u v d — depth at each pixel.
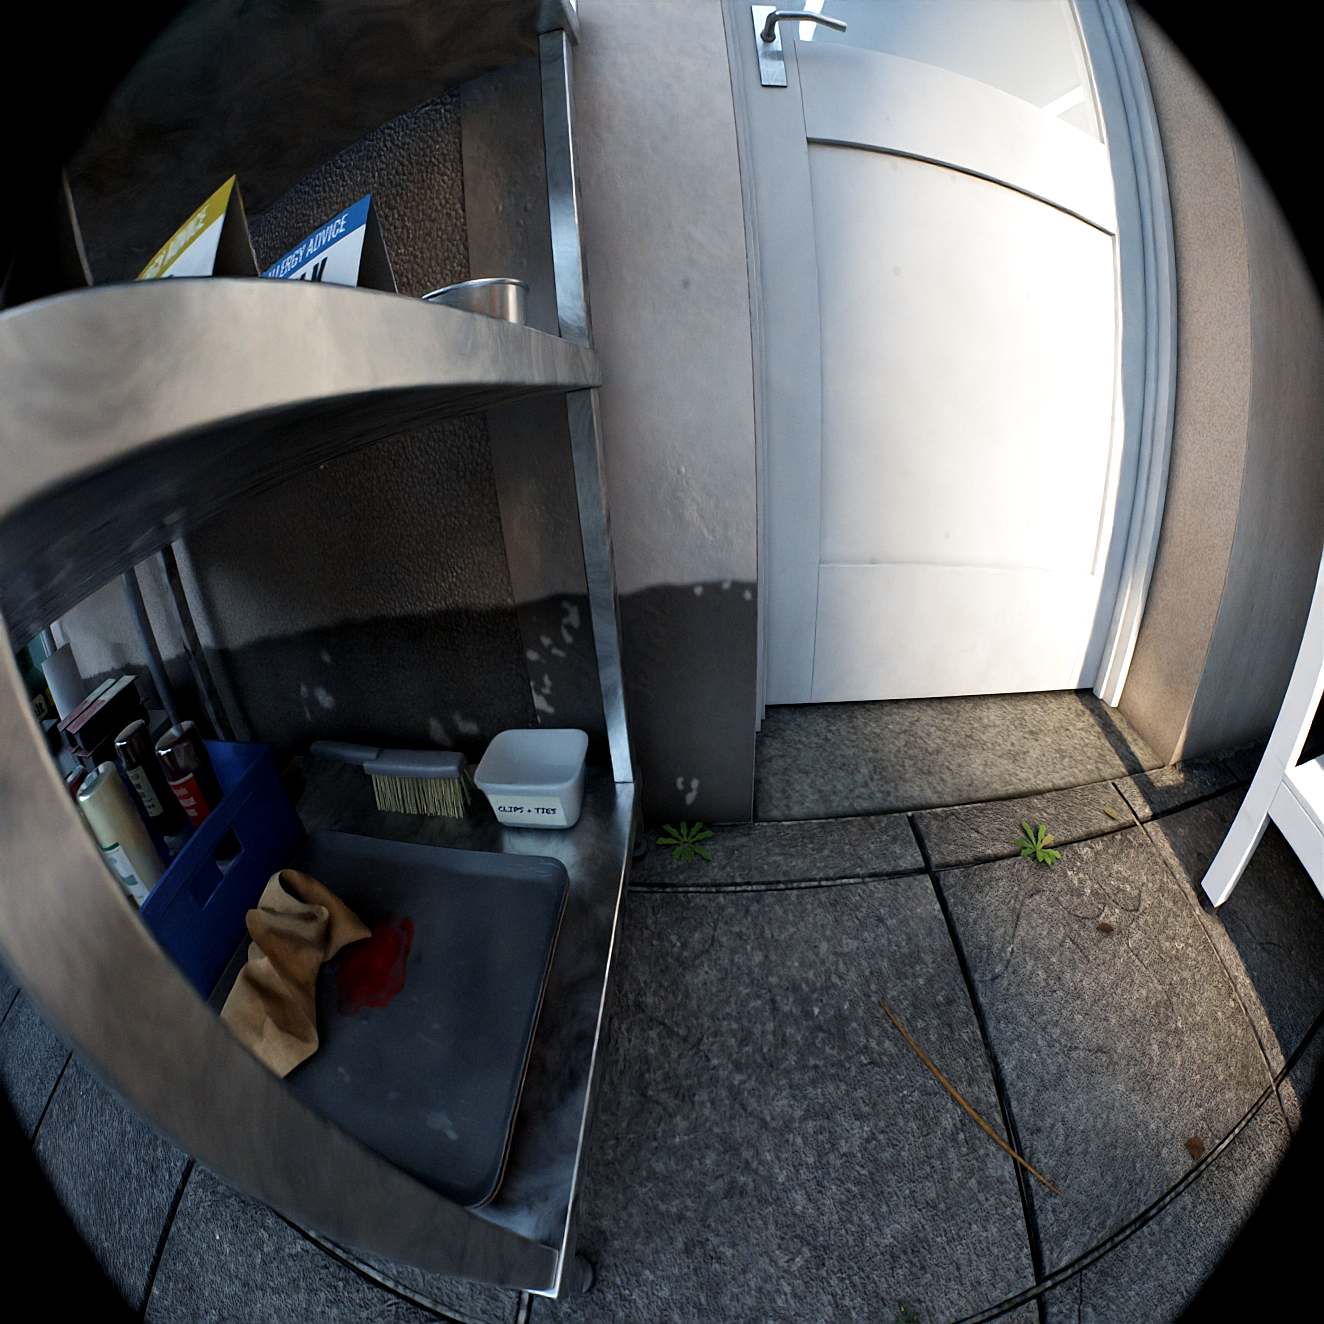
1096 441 0.582
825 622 0.799
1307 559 0.285
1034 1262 0.165
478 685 0.610
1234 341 0.245
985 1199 0.231
